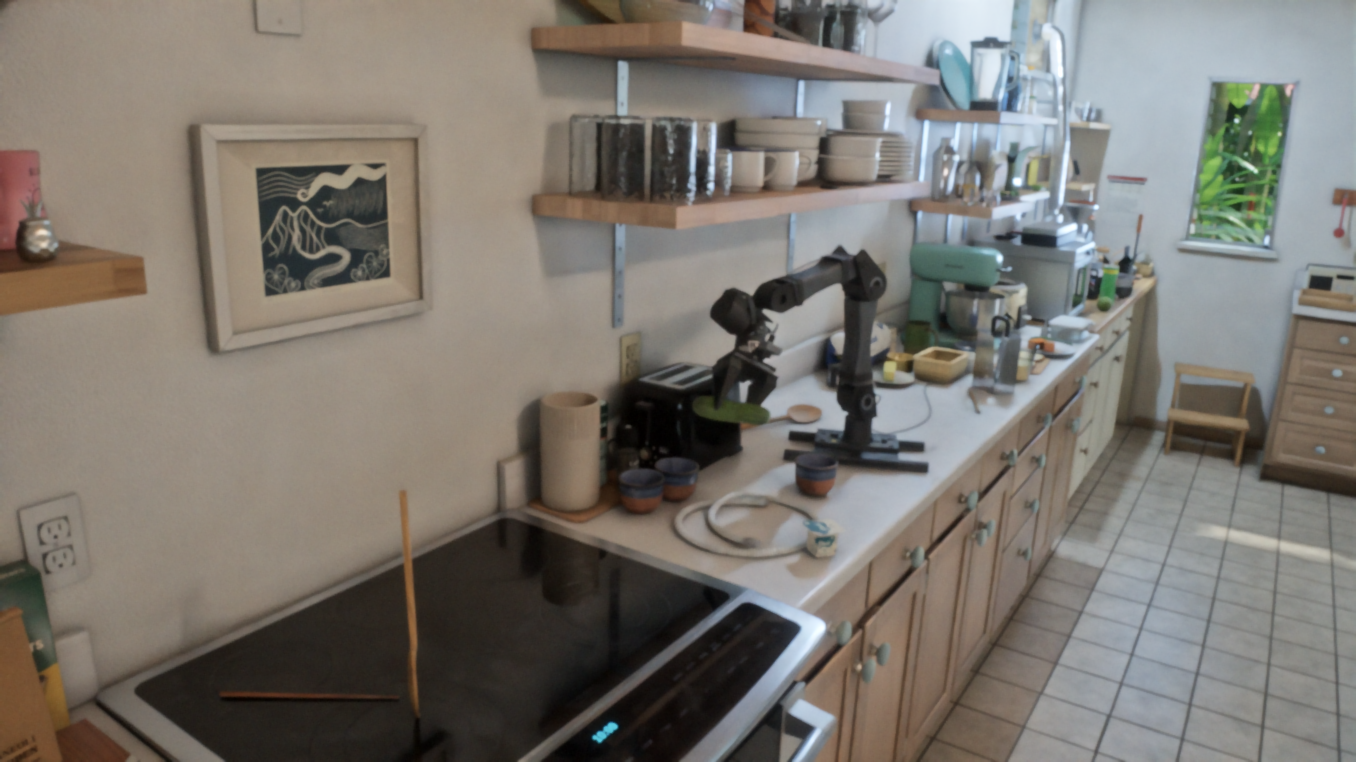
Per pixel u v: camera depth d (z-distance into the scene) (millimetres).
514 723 1149
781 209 1855
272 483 1367
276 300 1299
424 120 1484
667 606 1442
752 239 2442
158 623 1249
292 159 1280
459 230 1589
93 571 1162
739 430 2122
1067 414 3324
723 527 1756
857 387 2076
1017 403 2604
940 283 3247
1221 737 2600
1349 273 4557
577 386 1936
